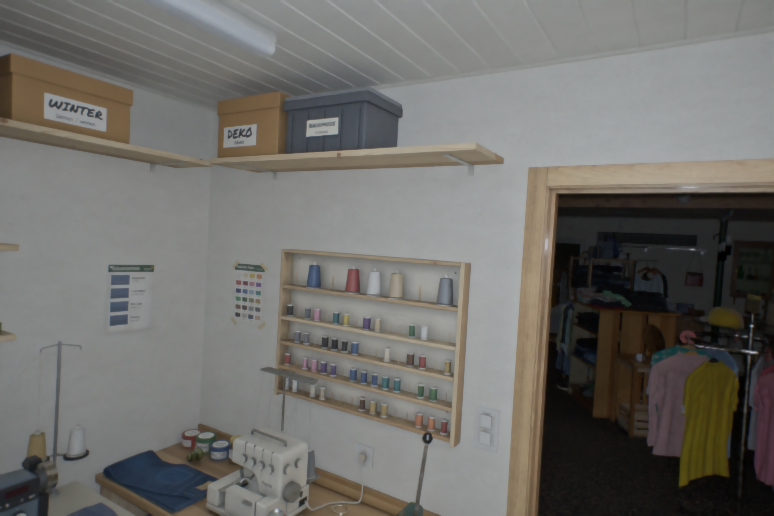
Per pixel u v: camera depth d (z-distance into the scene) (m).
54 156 1.884
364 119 1.684
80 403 2.028
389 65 1.716
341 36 1.494
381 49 1.577
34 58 1.810
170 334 2.359
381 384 1.932
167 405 2.373
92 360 2.056
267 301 2.282
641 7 1.227
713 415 2.946
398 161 1.747
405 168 1.887
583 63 1.545
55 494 1.888
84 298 2.011
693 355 3.092
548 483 3.755
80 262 1.988
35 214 1.842
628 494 3.669
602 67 1.516
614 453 4.391
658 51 1.437
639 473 4.029
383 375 1.884
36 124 1.610
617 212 7.391
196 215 2.438
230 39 1.402
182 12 1.249
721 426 3.000
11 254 1.787
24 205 1.811
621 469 4.079
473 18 1.328
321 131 1.777
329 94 1.756
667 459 4.340
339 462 2.058
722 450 2.998
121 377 2.167
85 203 1.989
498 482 1.693
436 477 1.818
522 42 1.466
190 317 2.448
